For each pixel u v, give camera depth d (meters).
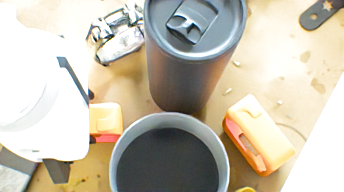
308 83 0.675
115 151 0.557
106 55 0.651
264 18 0.694
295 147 0.653
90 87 0.660
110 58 0.652
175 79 0.519
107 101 0.656
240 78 0.672
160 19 0.482
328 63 0.683
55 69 0.426
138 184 0.588
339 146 0.241
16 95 0.374
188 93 0.557
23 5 0.683
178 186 0.589
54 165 0.516
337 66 0.682
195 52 0.475
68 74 0.490
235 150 0.648
